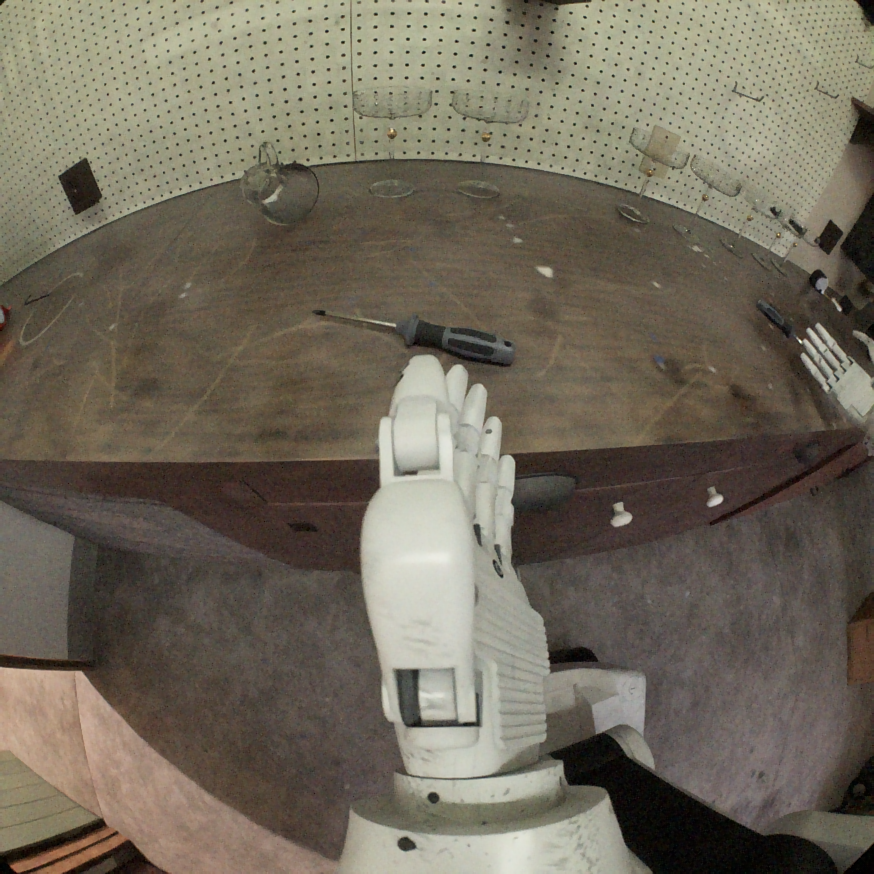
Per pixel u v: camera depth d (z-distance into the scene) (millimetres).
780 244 569
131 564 956
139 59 195
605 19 233
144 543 749
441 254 367
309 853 509
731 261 482
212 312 315
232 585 984
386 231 388
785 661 804
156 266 364
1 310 320
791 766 461
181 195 491
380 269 349
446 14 266
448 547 53
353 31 284
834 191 345
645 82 328
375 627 53
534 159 520
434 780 62
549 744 576
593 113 415
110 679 714
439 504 58
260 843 497
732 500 651
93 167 338
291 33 265
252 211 424
